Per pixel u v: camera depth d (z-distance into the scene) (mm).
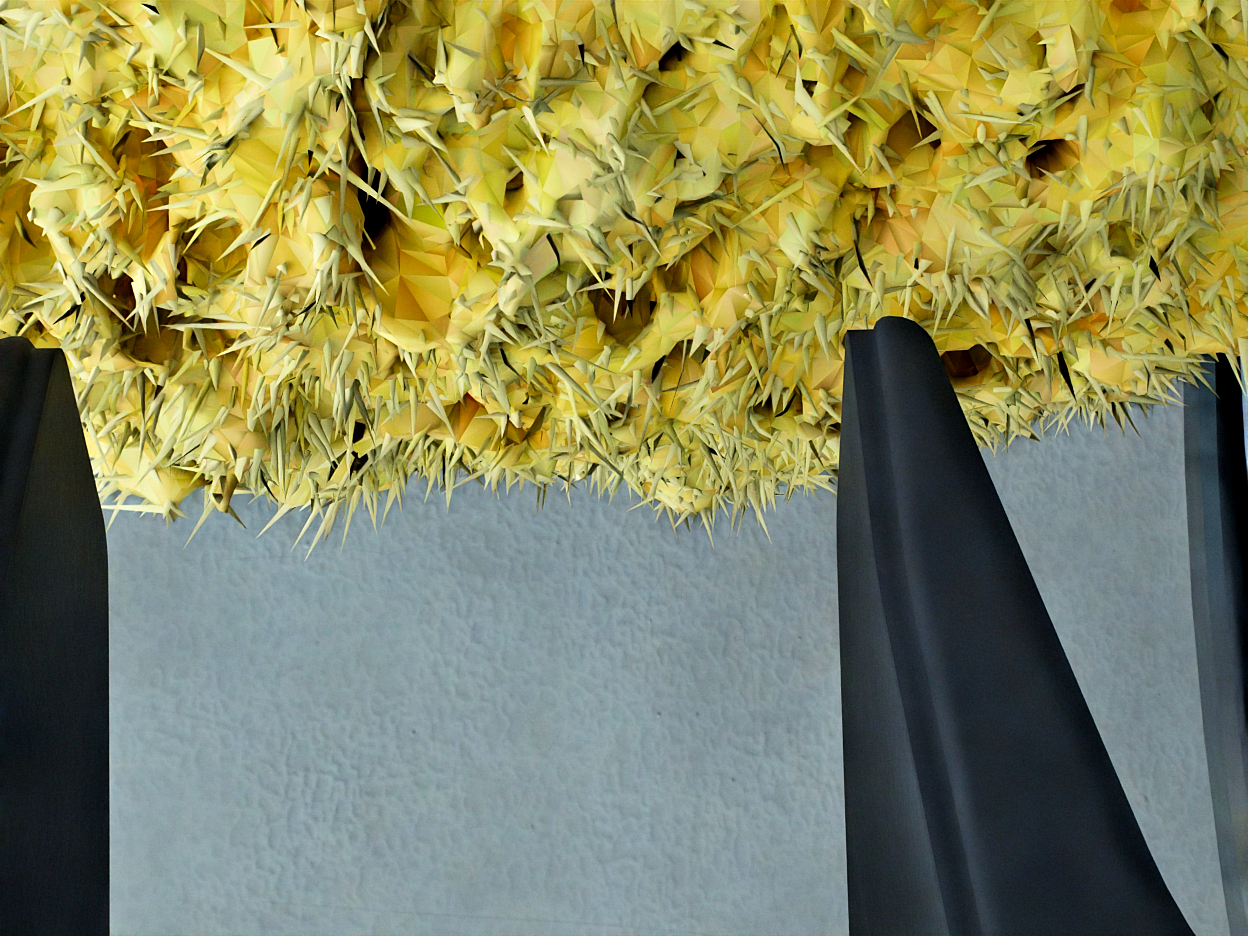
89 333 132
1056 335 147
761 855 449
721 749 451
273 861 420
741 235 134
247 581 429
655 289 138
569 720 443
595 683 446
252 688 425
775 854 450
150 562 425
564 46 125
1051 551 482
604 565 452
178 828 416
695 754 449
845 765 104
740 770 451
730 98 128
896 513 90
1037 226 136
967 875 79
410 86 125
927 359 96
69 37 122
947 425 93
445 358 136
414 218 131
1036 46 128
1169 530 492
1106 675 480
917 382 95
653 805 444
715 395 143
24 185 132
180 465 142
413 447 144
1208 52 130
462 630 440
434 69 126
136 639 421
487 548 445
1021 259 136
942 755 83
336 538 436
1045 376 149
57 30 124
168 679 421
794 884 450
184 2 122
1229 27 128
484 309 131
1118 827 80
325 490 147
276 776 423
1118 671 481
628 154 127
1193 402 369
